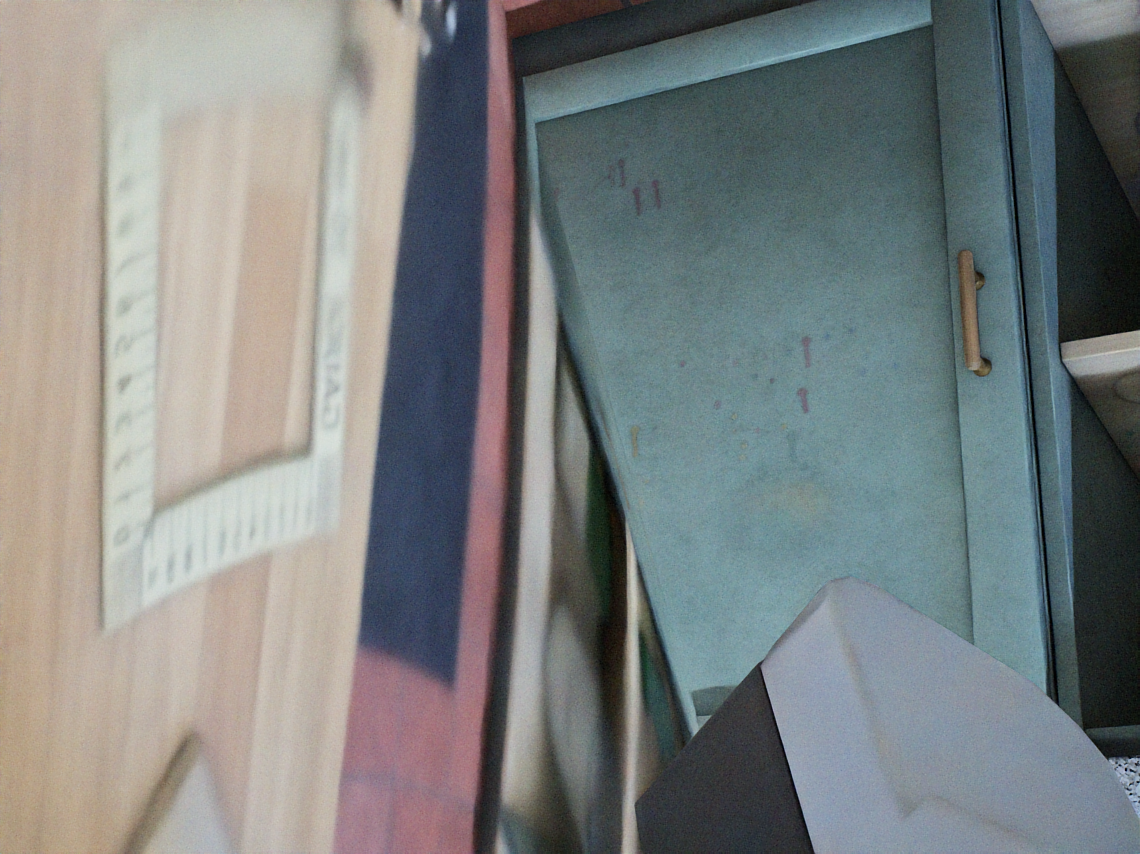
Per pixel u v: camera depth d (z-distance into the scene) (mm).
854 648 83
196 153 121
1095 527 1726
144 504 92
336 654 94
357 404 113
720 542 1749
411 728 95
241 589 92
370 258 129
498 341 139
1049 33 1931
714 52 1957
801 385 1771
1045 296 1704
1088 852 81
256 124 130
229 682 87
